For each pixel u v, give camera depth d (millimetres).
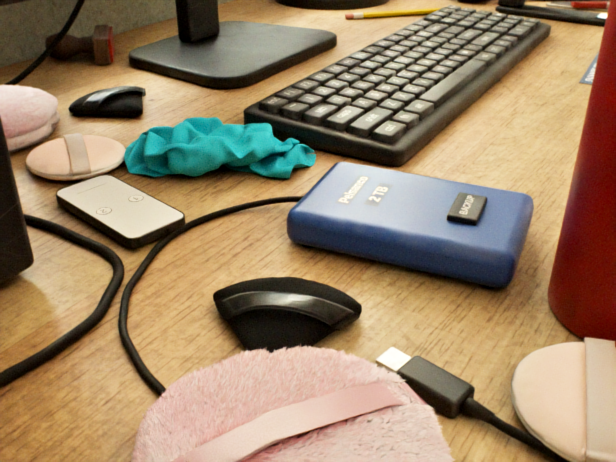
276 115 515
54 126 532
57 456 252
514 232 349
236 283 334
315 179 459
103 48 688
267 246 383
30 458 251
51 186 451
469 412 265
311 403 224
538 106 584
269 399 231
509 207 372
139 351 304
